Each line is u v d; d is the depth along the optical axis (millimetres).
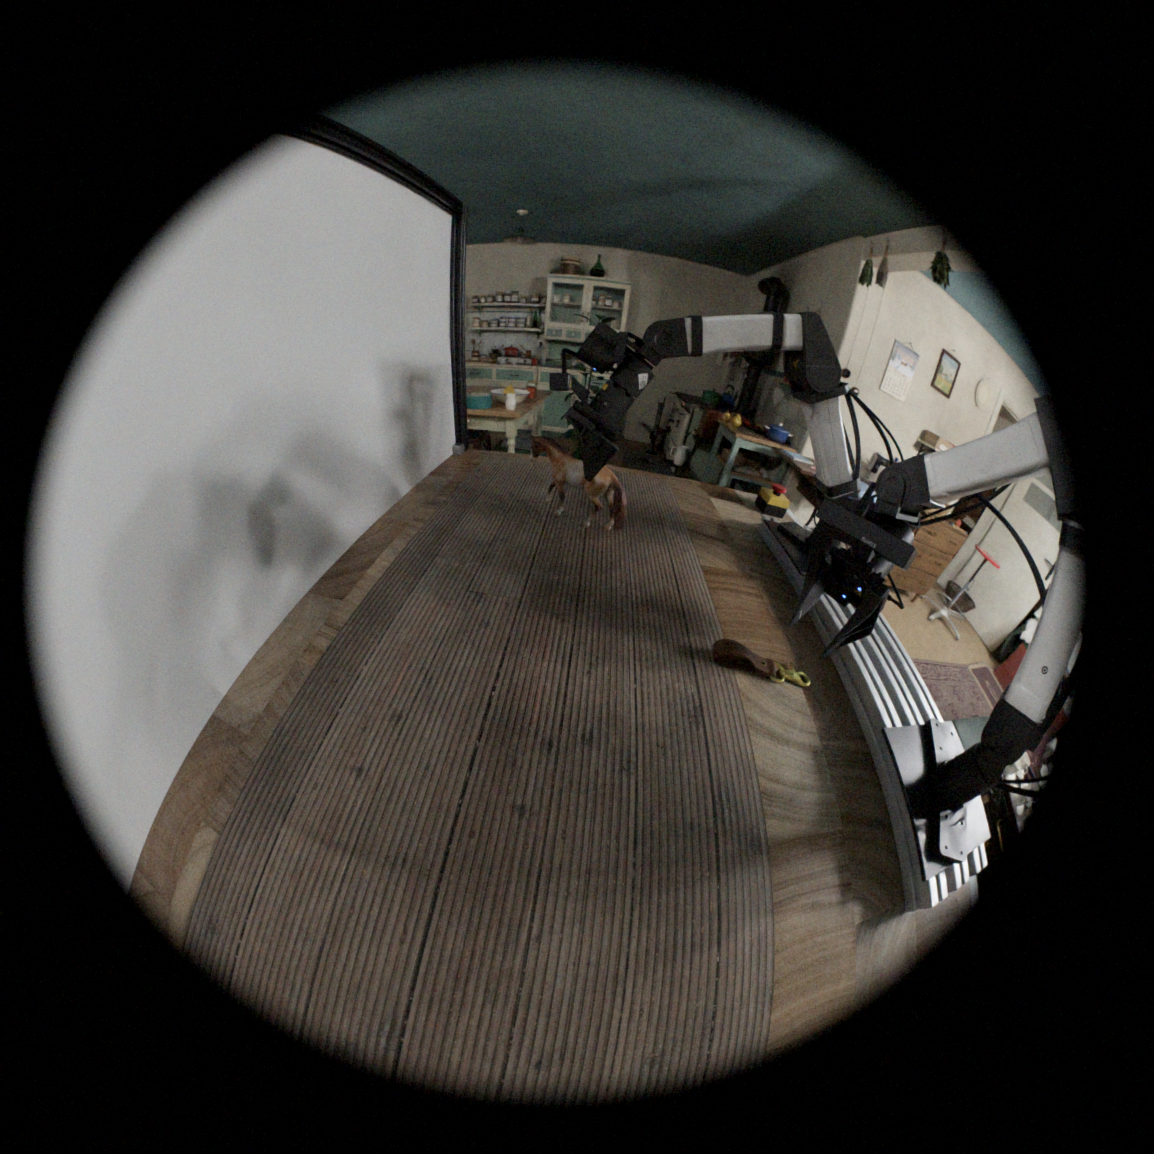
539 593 461
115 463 118
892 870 164
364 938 142
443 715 309
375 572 466
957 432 1275
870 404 1461
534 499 682
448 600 434
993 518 1523
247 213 119
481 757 281
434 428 730
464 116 522
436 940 154
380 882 181
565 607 444
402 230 361
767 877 194
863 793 243
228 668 280
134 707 149
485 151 851
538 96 417
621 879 205
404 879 188
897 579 1810
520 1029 103
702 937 161
